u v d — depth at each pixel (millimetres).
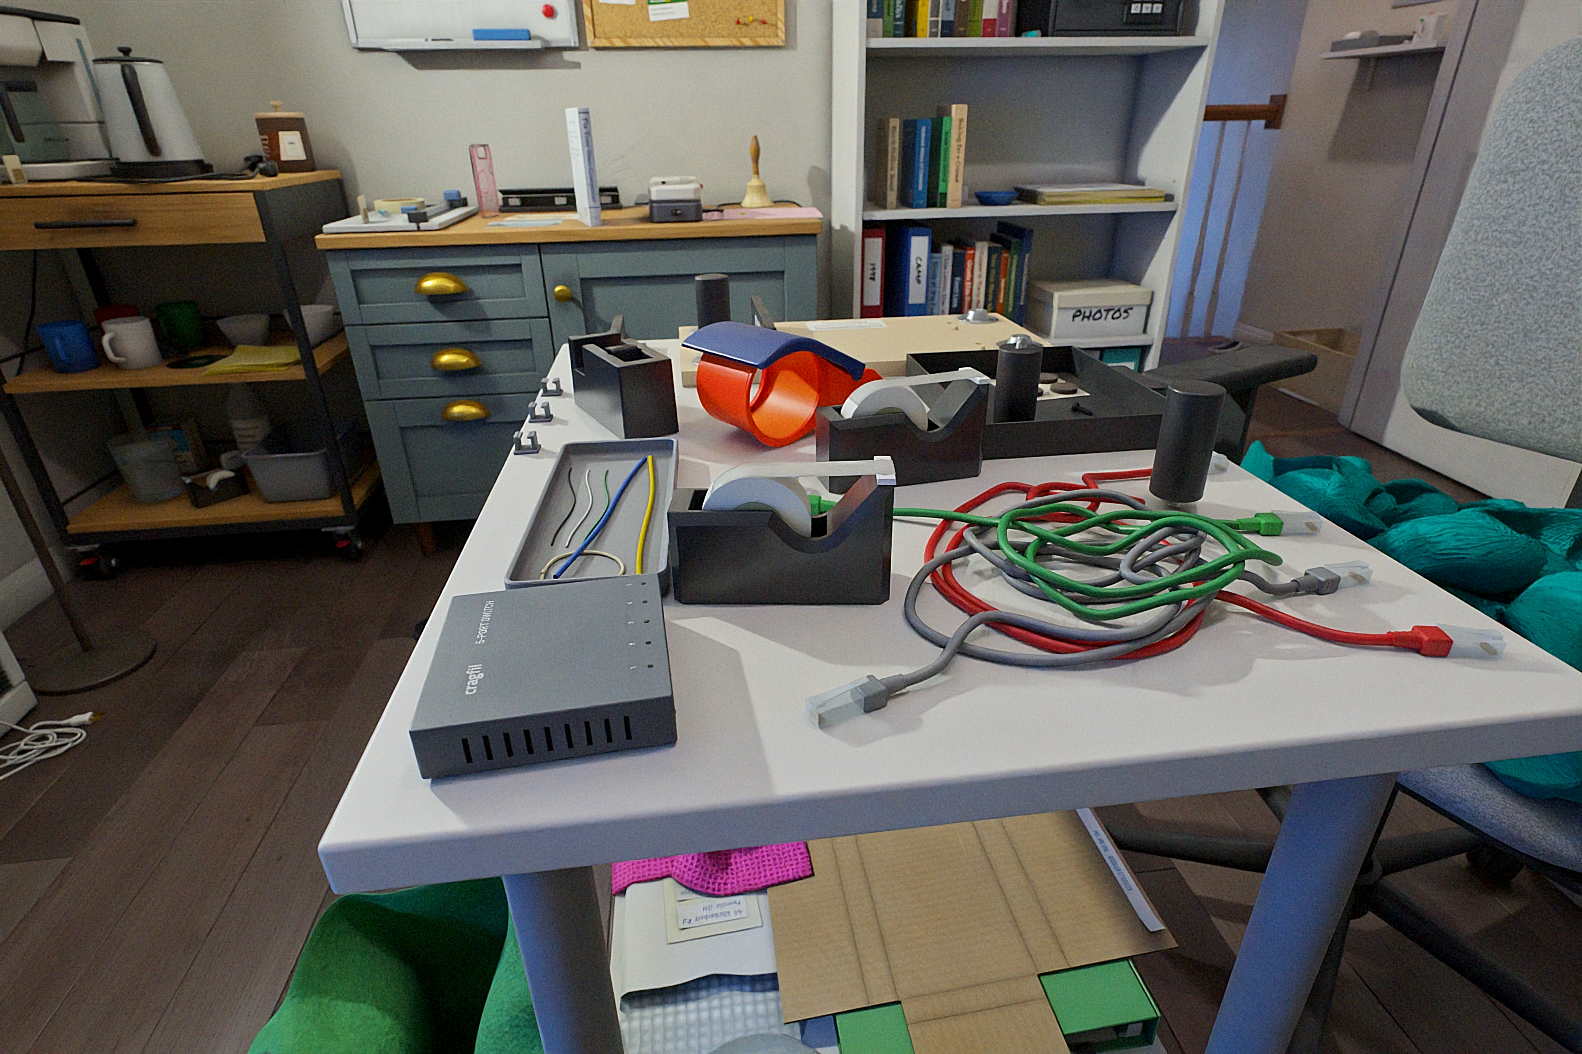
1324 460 978
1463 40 2202
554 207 1967
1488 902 1068
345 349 1899
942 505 535
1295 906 454
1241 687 360
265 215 1591
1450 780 642
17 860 1165
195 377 1704
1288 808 453
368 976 739
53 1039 934
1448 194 2239
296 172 1829
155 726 1422
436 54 1878
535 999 404
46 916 1080
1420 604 419
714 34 1923
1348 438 2599
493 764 316
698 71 1962
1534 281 887
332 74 1868
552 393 762
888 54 1907
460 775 318
